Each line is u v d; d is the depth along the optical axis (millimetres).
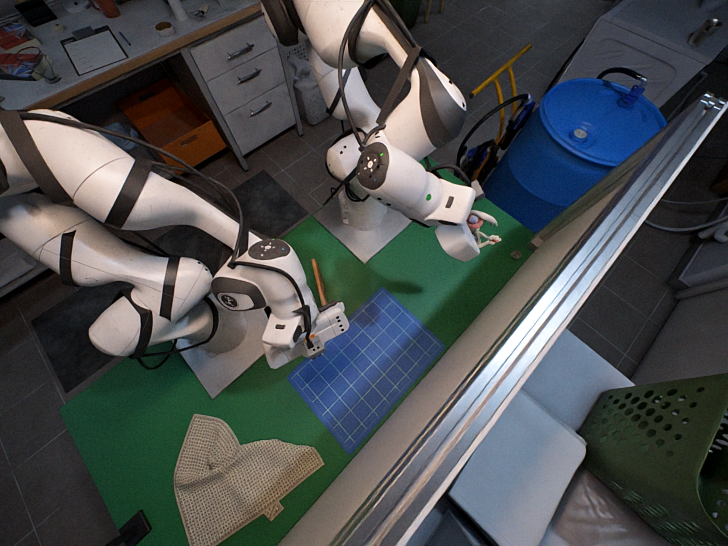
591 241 407
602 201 739
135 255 536
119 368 865
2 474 1380
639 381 1495
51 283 1773
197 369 854
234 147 1916
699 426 470
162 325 567
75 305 1712
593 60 1649
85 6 1376
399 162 394
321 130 2307
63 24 1333
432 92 383
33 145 350
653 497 493
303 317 519
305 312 501
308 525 605
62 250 460
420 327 916
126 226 426
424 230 1064
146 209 420
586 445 659
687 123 503
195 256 1846
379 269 1000
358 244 1025
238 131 1857
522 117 1288
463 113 405
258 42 1567
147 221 436
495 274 994
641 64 1517
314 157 2192
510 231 1064
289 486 746
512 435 635
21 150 346
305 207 2007
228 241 562
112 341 522
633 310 1721
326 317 593
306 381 851
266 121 1954
